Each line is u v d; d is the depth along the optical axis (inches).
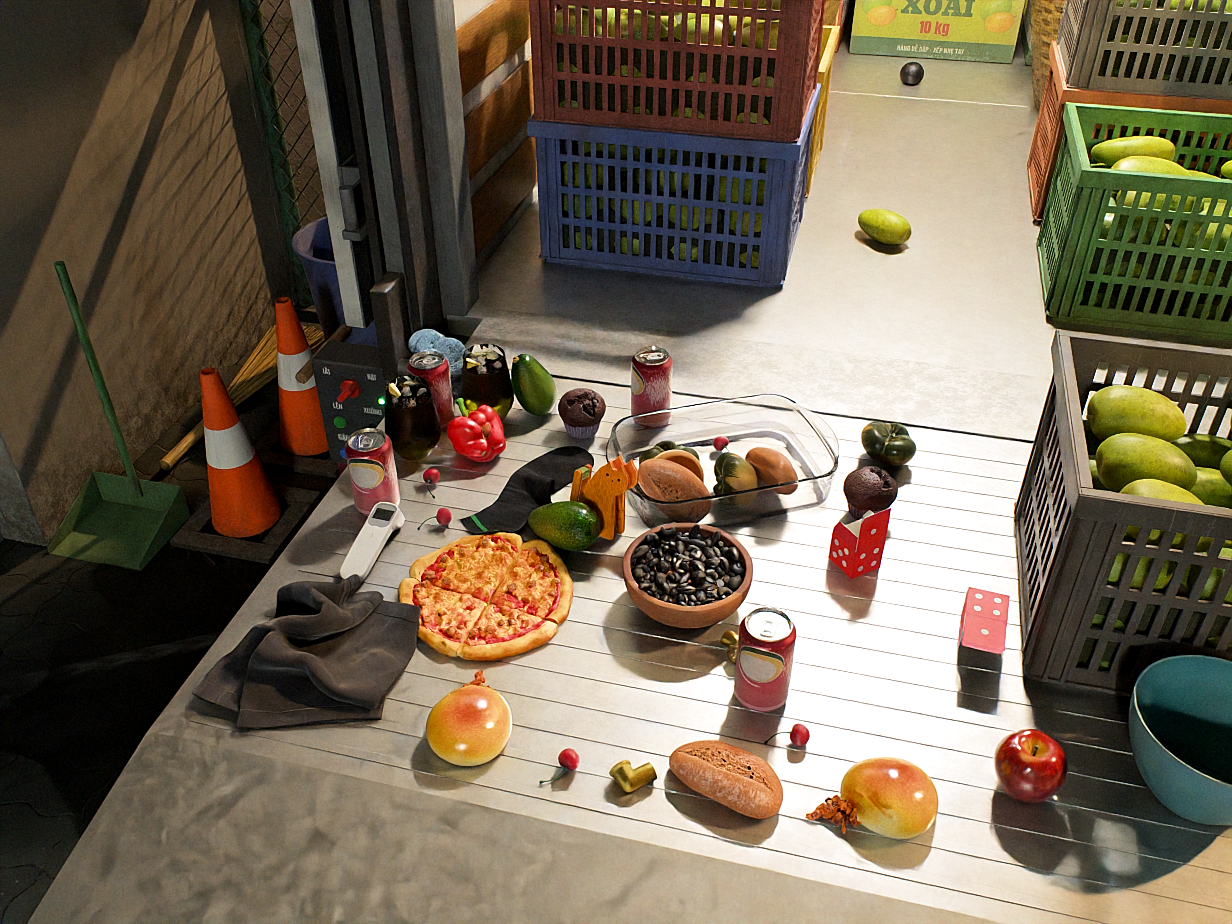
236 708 50.12
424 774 47.77
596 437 68.23
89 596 101.87
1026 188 99.78
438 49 69.18
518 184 92.25
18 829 81.63
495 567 57.71
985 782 47.27
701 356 75.67
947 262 87.68
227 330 132.41
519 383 67.82
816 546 59.79
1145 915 42.32
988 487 64.01
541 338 77.73
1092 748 48.77
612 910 43.06
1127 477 49.43
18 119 95.80
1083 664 51.25
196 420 125.30
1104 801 46.52
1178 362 54.28
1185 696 47.80
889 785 44.88
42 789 84.51
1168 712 47.98
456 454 66.83
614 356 75.70
